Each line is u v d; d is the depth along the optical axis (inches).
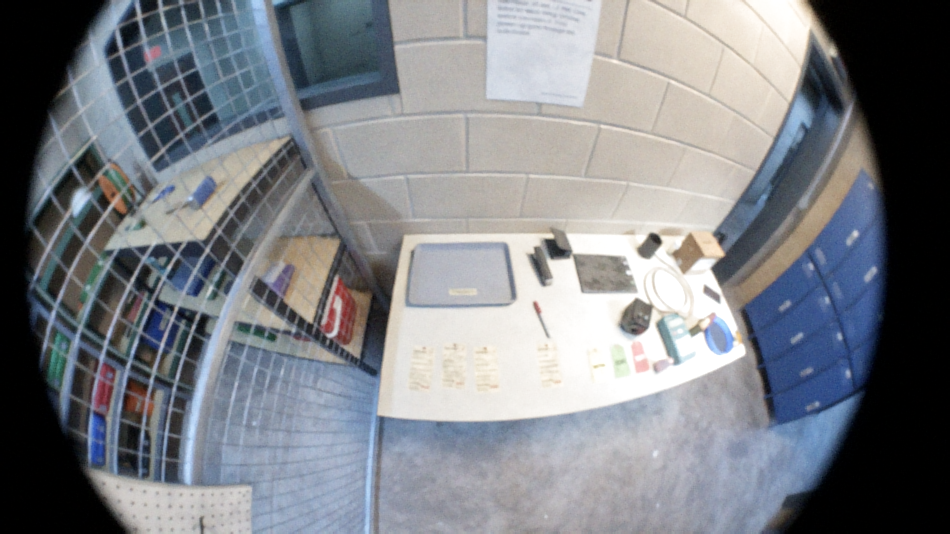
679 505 21.54
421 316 30.04
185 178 22.26
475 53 18.55
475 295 31.63
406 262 35.46
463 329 28.81
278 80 17.26
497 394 23.75
